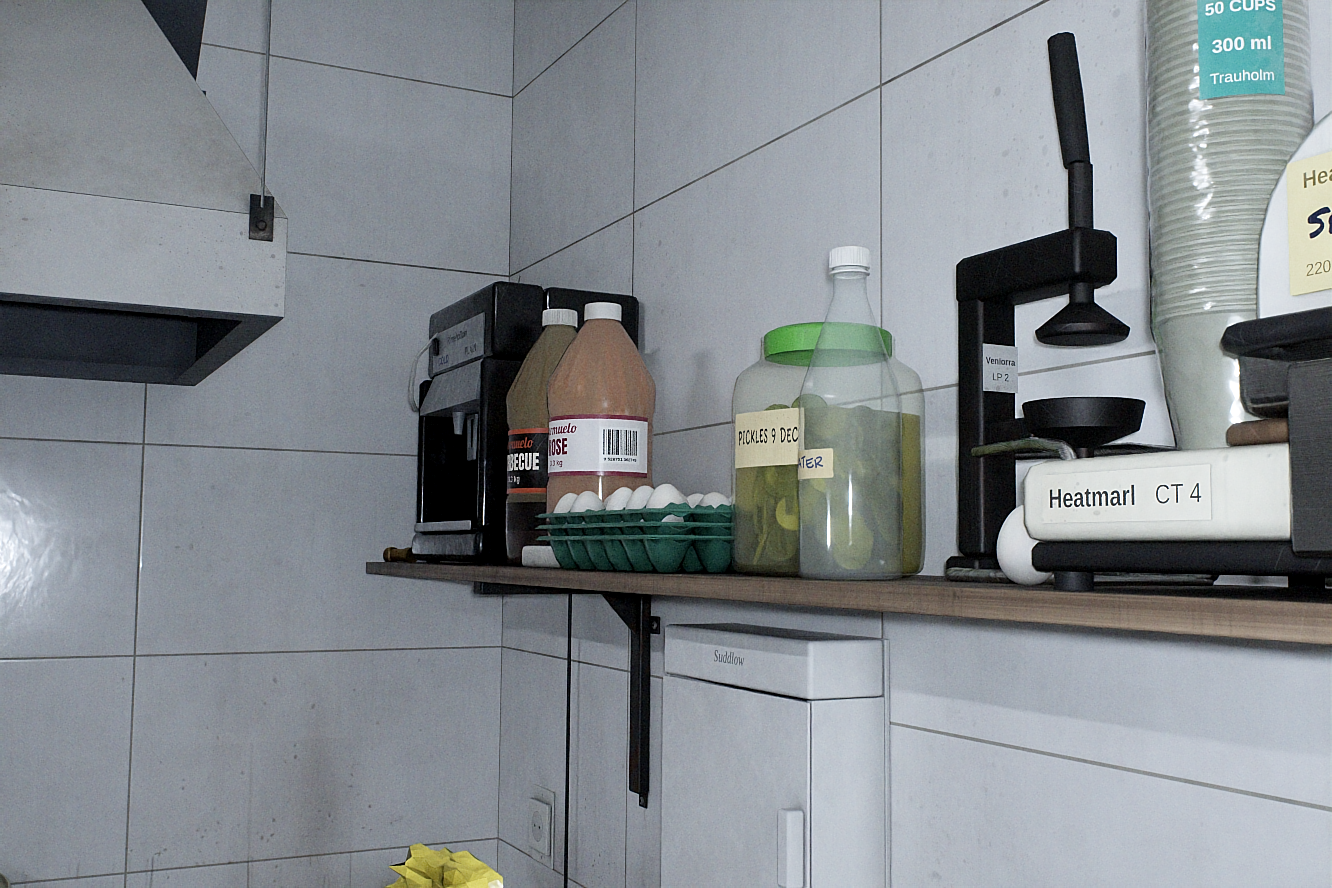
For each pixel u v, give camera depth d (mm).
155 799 2219
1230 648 1048
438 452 2166
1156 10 840
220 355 1919
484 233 2554
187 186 1580
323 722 2354
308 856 2326
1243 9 796
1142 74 1157
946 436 1372
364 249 2445
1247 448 711
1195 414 810
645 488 1372
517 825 2402
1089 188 1049
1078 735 1189
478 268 2544
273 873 2298
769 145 1718
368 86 2469
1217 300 791
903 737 1413
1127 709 1139
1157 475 756
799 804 1393
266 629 2320
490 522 1881
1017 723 1259
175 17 1909
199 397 2295
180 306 1550
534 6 2517
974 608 869
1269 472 691
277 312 1600
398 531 2438
